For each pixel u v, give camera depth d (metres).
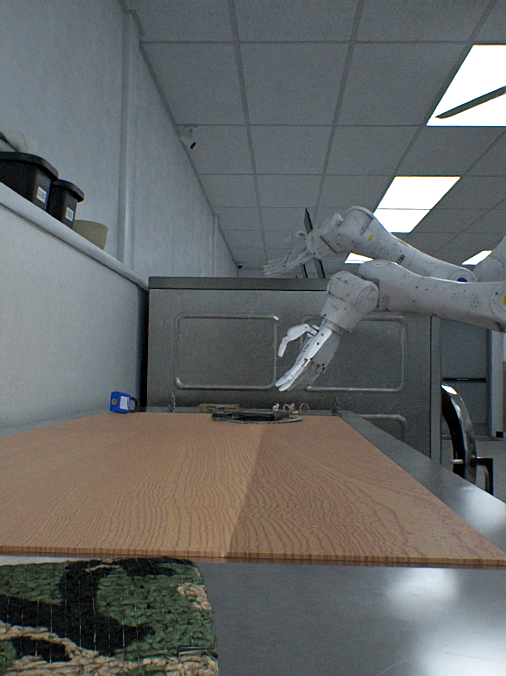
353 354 2.034
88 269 1.538
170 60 3.826
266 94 4.275
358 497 0.522
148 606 0.143
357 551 0.366
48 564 0.157
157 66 3.905
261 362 2.044
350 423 1.295
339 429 1.125
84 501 0.488
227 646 0.245
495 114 4.527
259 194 6.722
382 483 0.590
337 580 0.324
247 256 10.431
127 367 1.942
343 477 0.619
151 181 4.071
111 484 0.561
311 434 1.029
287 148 5.312
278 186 6.416
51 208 1.486
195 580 0.153
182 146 5.277
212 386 2.043
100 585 0.147
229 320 2.053
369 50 3.665
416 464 0.736
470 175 5.949
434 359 2.022
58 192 1.491
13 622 0.135
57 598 0.141
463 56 3.710
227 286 2.057
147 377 2.056
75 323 1.447
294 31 3.474
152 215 4.119
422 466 0.721
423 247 9.420
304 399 2.033
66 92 2.470
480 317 1.361
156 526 0.415
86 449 0.794
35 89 2.164
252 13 3.305
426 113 4.543
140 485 0.558
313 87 4.157
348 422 1.319
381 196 6.707
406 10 3.253
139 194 3.740
